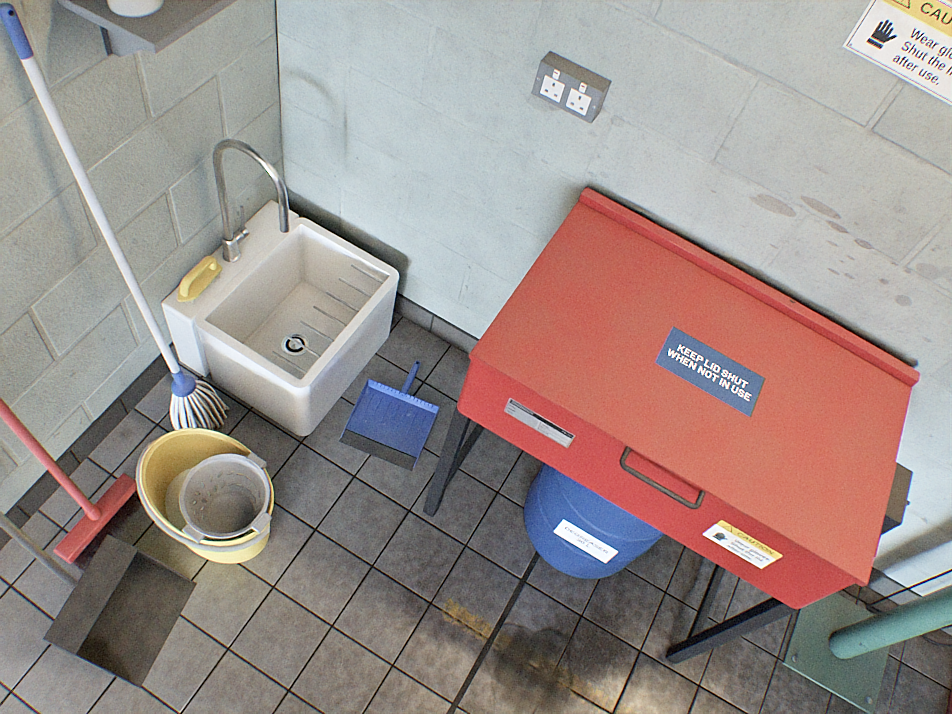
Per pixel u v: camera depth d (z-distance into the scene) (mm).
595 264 1606
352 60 1822
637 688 2015
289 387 2002
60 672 1792
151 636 1878
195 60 1658
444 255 2199
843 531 1356
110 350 1954
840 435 1473
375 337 2345
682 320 1563
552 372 1439
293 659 1913
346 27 1754
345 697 1885
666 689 2025
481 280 2195
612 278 1593
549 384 1424
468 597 2078
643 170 1622
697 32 1333
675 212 1659
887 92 1228
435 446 2311
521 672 1989
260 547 2009
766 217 1543
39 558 1589
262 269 2212
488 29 1561
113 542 1886
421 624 2017
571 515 1884
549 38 1502
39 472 1929
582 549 1966
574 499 1830
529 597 2106
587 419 1396
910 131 1253
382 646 1969
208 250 2150
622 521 1751
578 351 1476
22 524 1958
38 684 1767
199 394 2067
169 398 2246
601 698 1986
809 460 1429
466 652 1996
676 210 1654
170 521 1985
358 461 2243
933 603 1756
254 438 2226
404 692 1915
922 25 1118
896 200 1360
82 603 1792
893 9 1125
